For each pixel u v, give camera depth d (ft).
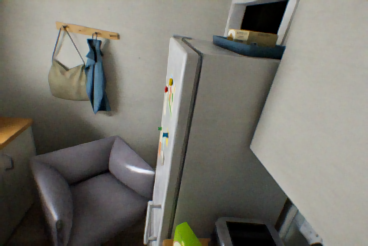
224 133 2.561
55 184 4.712
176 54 2.647
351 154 1.400
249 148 2.720
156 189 4.297
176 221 3.162
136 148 8.145
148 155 8.374
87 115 7.266
